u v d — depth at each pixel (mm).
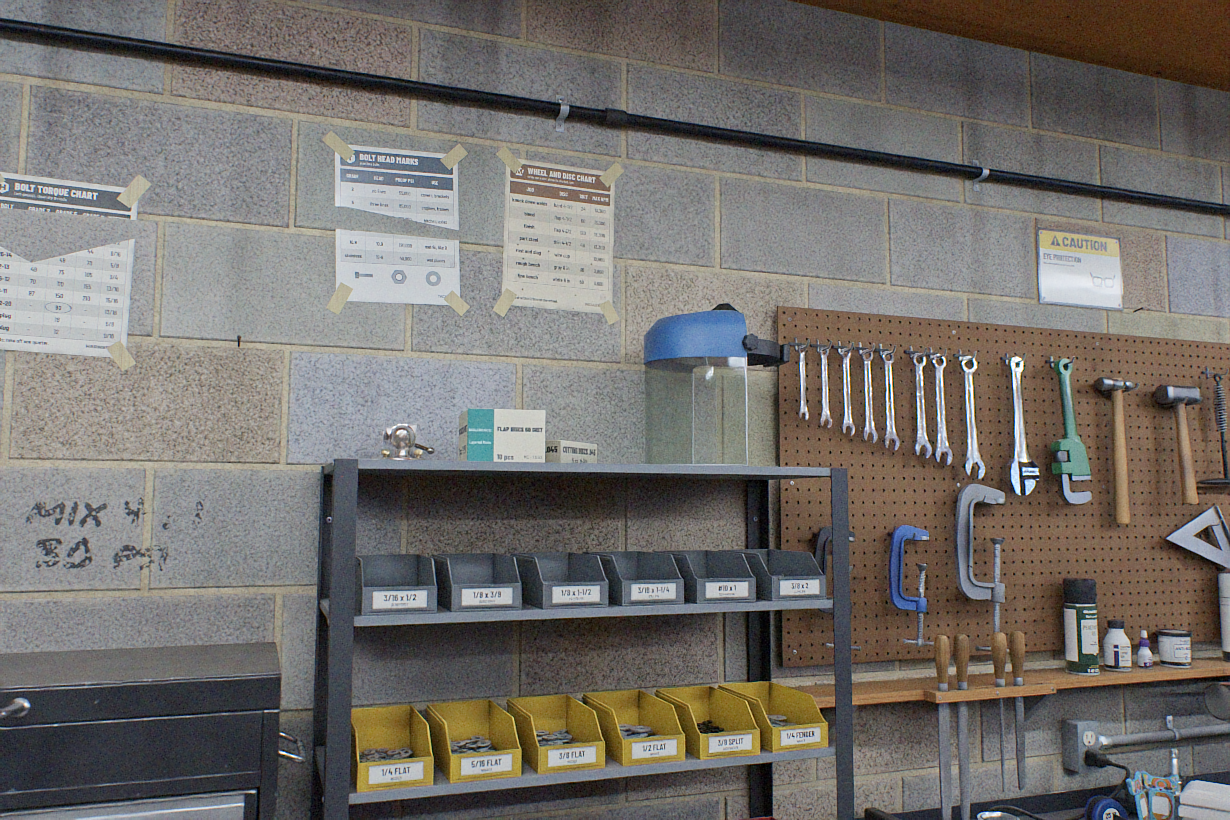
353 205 1697
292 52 1684
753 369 1946
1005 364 2143
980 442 2094
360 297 1687
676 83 1941
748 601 1560
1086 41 2224
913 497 2021
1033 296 2214
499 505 1741
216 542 1574
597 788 1758
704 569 1739
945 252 2138
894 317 2044
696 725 1530
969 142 2188
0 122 1518
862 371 2004
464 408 1734
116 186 1568
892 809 1967
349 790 1344
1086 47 2254
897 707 1992
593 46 1885
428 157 1751
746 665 1883
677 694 1700
